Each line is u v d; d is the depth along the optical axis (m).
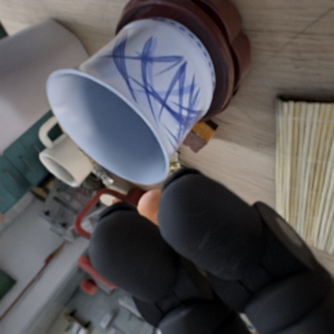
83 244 2.658
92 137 0.228
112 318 4.443
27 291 2.429
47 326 4.379
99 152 0.231
